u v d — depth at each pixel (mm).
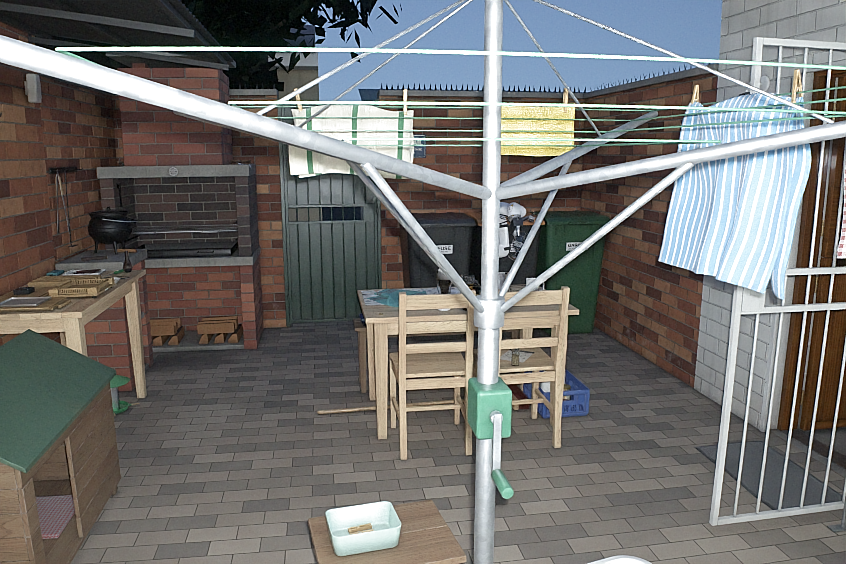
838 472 3169
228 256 5180
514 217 3842
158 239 5589
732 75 3827
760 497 2682
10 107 3557
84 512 2578
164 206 5539
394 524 1869
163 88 643
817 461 3293
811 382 3586
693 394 4274
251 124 737
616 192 5450
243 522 2791
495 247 1218
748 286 1468
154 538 2659
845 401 3651
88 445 2664
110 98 5378
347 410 4001
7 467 2031
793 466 3241
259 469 3275
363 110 1803
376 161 922
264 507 2915
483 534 1329
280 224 5823
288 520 2810
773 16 3437
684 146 1741
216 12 6047
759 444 3504
